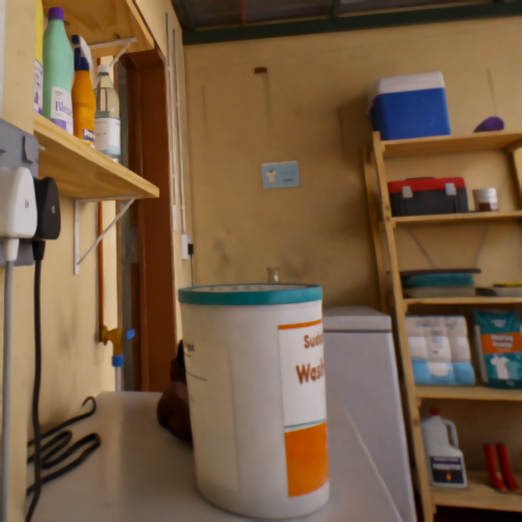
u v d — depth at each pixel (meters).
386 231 2.583
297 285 0.707
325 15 3.362
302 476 0.561
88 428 0.883
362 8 3.230
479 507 2.249
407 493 2.157
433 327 2.561
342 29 3.215
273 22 3.401
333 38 3.262
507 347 2.431
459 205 2.601
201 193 3.299
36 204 0.469
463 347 2.512
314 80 3.241
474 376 2.485
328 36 3.274
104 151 1.177
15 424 0.508
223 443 0.581
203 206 3.278
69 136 0.740
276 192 3.164
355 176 3.050
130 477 0.675
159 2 2.755
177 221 2.746
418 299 2.483
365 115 3.107
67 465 0.705
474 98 2.952
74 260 1.254
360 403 2.274
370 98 2.958
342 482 0.636
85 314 1.305
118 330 1.353
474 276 2.768
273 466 0.558
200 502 0.598
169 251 2.515
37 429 0.473
